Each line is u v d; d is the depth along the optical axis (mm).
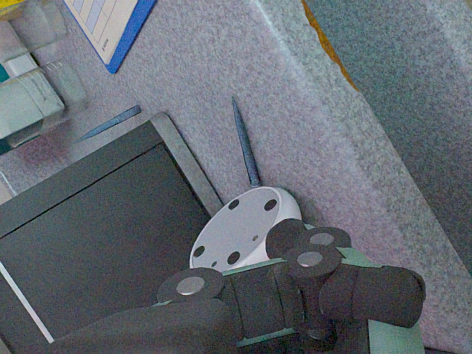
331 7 425
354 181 290
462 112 383
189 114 400
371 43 413
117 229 403
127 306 403
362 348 136
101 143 614
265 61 294
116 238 403
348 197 301
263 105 318
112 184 404
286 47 281
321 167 306
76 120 643
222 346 51
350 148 287
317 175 313
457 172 416
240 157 374
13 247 381
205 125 390
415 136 429
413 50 387
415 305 144
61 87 618
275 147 332
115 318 57
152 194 412
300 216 320
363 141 291
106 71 483
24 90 609
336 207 316
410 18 375
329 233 204
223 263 309
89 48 485
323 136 290
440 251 302
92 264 397
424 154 432
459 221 442
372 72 428
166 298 153
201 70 352
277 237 216
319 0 431
